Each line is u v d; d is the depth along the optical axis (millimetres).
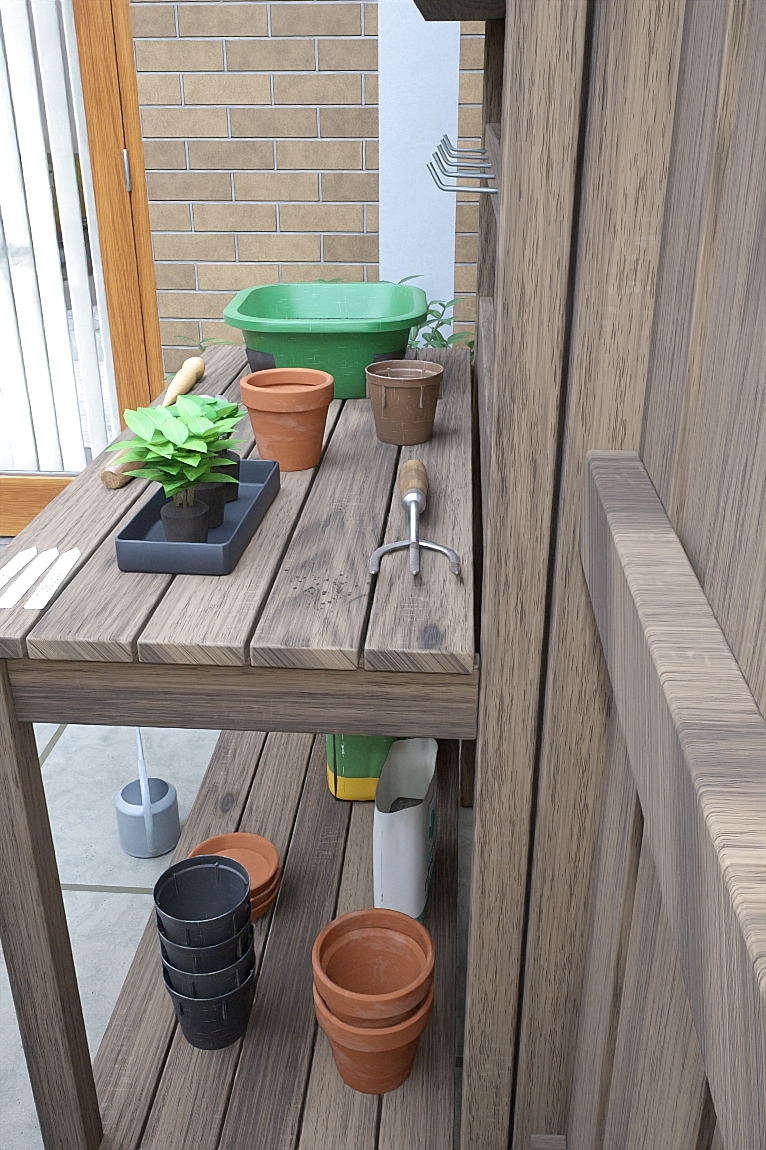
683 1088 497
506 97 607
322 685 799
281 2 2471
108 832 1909
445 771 1660
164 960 1127
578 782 783
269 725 819
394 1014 1048
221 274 2750
